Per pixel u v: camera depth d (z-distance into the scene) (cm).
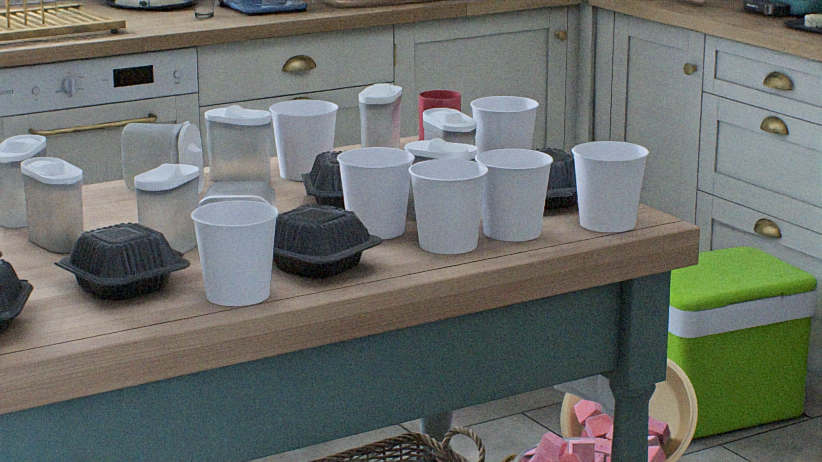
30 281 242.2
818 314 430.9
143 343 220.4
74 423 224.1
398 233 262.3
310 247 240.8
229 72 440.8
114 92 424.1
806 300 405.0
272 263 249.9
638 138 484.3
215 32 432.1
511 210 257.8
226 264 229.6
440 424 333.9
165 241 237.6
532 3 481.8
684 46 459.0
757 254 422.5
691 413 357.1
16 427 219.8
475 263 249.8
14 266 248.7
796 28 429.9
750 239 449.1
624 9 474.0
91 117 422.9
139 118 425.0
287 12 454.9
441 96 319.0
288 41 447.5
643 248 262.0
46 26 421.2
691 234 266.6
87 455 226.4
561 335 264.9
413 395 252.7
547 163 257.6
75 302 233.7
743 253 423.2
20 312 219.9
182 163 279.9
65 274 245.2
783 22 432.9
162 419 231.0
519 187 256.3
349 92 461.6
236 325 227.1
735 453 398.5
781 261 417.3
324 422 245.4
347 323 236.5
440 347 252.9
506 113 291.1
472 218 253.2
